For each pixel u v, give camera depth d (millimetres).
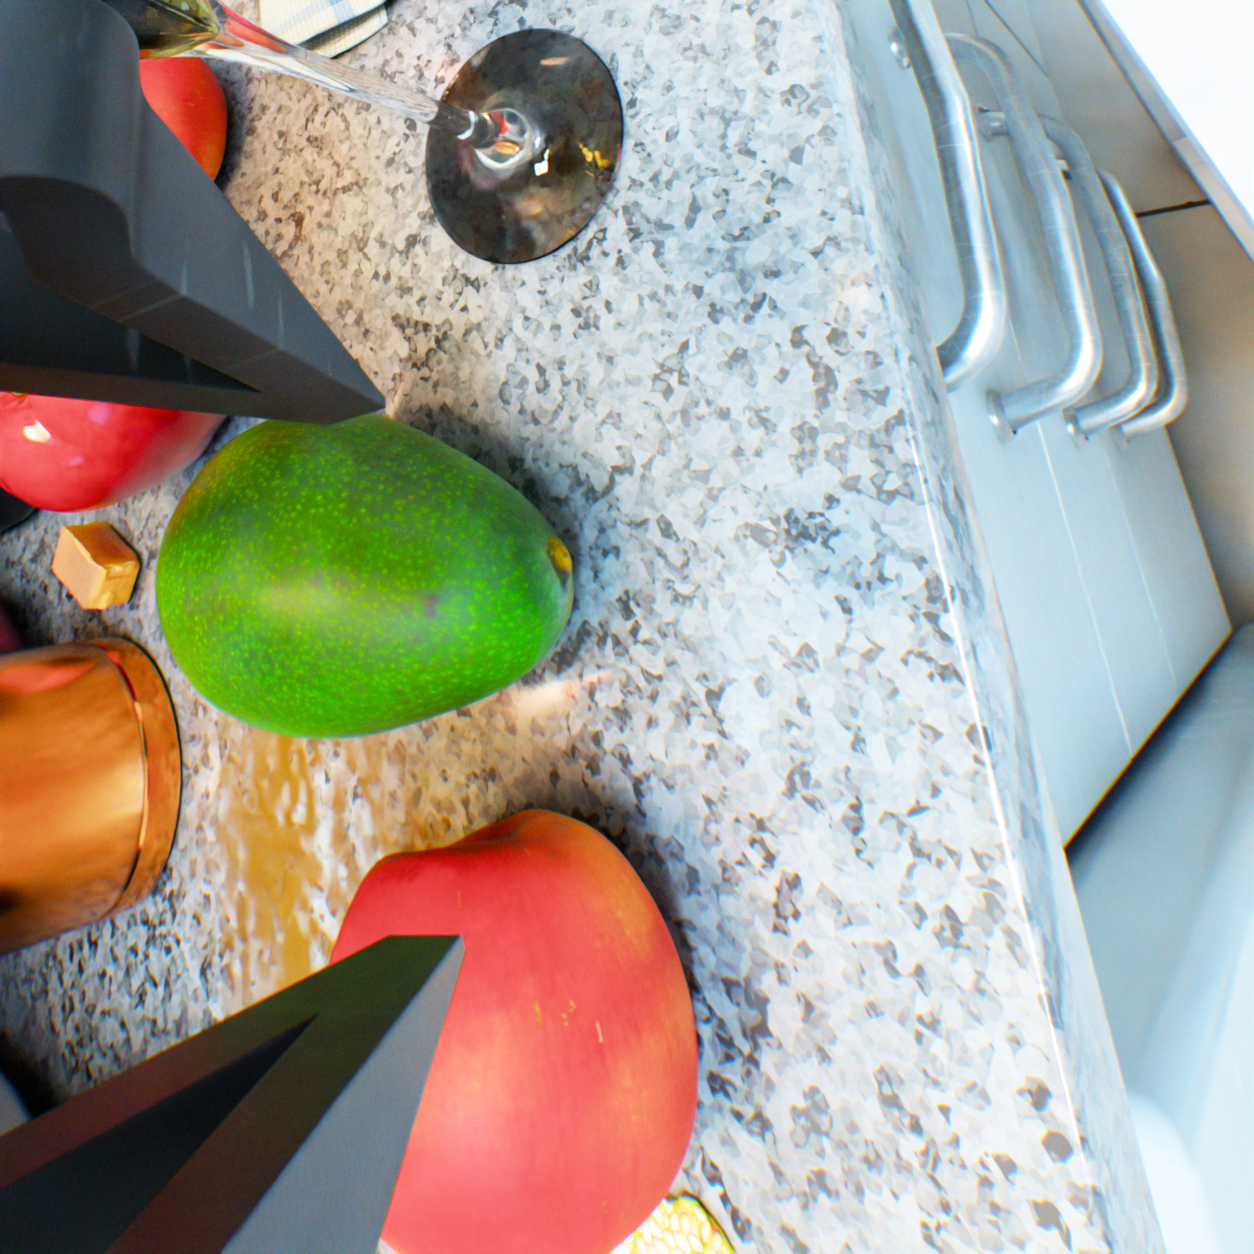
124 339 120
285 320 118
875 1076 171
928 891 172
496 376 258
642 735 211
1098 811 360
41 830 265
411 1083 93
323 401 132
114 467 279
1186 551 647
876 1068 171
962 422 357
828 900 182
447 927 166
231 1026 100
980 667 179
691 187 234
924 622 182
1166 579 565
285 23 328
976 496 344
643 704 212
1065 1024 160
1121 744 389
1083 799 333
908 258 222
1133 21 322
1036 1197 154
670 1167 160
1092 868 304
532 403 249
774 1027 183
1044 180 396
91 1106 90
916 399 197
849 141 215
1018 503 381
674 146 239
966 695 175
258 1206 71
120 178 85
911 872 174
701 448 217
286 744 275
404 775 248
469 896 170
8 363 111
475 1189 148
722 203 228
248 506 214
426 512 205
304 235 321
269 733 280
